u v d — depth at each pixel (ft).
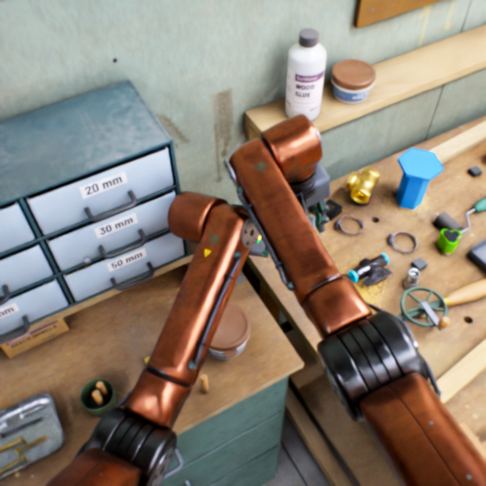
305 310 2.269
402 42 3.881
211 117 3.476
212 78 3.261
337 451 5.296
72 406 3.214
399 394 1.804
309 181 2.805
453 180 4.551
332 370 1.928
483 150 4.771
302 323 3.731
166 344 2.482
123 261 3.091
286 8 3.171
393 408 1.754
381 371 1.901
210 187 3.948
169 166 2.750
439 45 4.018
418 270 3.966
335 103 3.614
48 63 2.689
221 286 2.505
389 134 4.617
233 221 2.538
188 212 2.644
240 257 2.526
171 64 3.048
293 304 3.824
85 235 2.797
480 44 4.022
